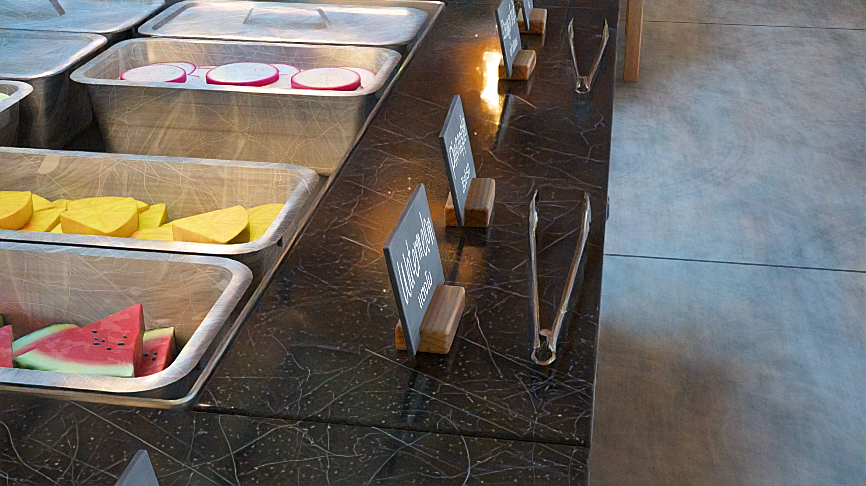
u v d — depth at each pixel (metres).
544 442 0.605
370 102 1.200
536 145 1.002
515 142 1.009
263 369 0.666
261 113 1.184
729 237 2.907
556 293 0.752
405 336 0.659
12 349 0.786
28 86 1.169
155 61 1.334
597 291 0.756
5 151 1.001
